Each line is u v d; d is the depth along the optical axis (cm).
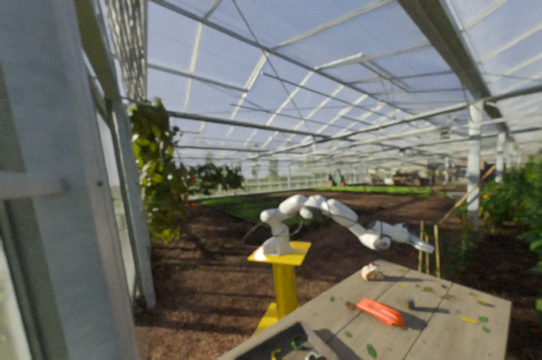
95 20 73.8
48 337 29.8
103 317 31.5
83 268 29.9
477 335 58.0
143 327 143.0
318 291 176.8
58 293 28.4
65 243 28.6
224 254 273.8
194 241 325.8
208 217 554.5
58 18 28.3
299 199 101.6
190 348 122.6
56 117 27.6
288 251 121.6
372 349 54.7
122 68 149.7
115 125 151.2
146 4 94.5
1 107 26.3
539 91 227.8
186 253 265.5
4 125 26.5
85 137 32.3
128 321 42.9
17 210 27.5
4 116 26.5
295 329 62.5
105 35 179.8
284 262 108.5
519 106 377.9
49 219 27.5
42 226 27.2
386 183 1649.4
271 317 145.1
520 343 107.8
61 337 30.6
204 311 156.5
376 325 63.5
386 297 77.5
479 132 261.5
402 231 90.4
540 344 107.2
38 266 28.9
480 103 257.2
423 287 83.1
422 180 1476.4
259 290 182.5
